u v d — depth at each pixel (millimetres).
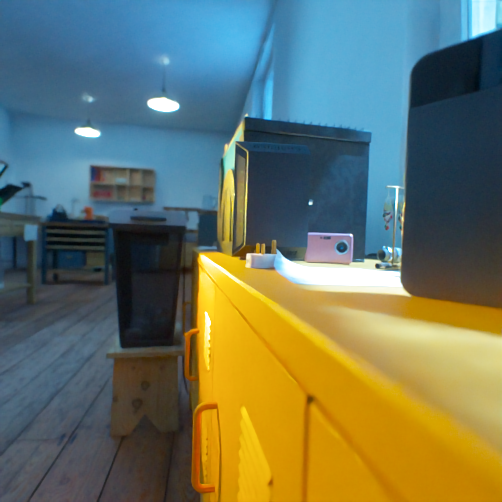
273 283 337
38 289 4071
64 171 6529
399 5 1122
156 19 3420
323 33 1846
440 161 266
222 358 458
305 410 170
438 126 267
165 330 1198
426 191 274
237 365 351
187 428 1223
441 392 100
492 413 89
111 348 1162
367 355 131
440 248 266
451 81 260
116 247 1129
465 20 966
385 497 105
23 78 4843
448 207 262
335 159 718
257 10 3233
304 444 170
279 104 2890
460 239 256
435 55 268
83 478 956
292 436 187
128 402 1166
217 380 504
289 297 258
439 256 267
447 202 263
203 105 5607
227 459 399
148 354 1145
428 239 273
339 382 133
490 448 73
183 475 982
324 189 716
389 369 117
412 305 242
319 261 671
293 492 183
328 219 721
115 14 3364
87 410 1326
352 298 263
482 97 246
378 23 1257
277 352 214
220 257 758
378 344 146
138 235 1143
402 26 1102
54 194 6519
